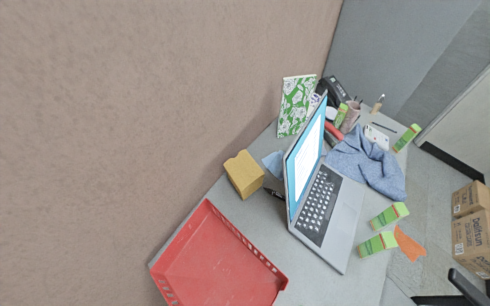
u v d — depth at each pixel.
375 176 0.530
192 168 0.411
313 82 0.474
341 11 0.696
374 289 0.377
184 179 0.404
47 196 0.174
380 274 0.393
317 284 0.389
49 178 0.169
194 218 0.422
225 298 0.375
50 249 0.200
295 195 0.391
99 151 0.207
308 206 0.470
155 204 0.354
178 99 0.281
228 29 0.290
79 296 0.272
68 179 0.187
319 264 0.411
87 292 0.285
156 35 0.200
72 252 0.230
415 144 1.720
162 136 0.290
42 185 0.166
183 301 0.370
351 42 0.746
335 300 0.370
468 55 1.103
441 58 1.223
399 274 1.061
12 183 0.143
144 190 0.310
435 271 1.058
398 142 0.583
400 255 1.124
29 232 0.171
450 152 1.500
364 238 0.439
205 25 0.250
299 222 0.446
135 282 0.405
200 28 0.246
